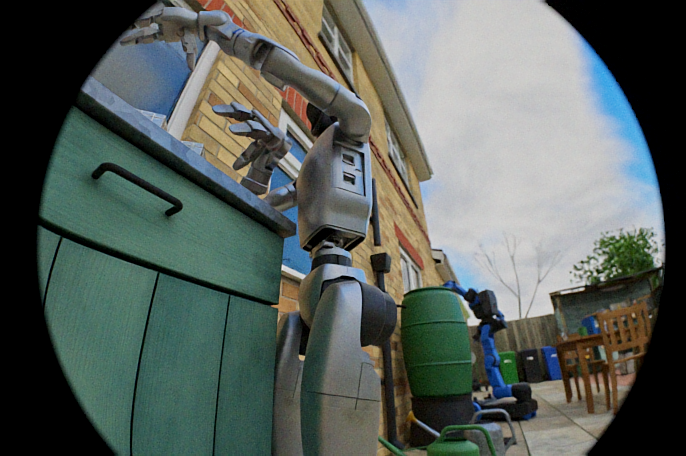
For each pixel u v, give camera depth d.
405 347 2.249
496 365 2.932
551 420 2.210
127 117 0.303
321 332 0.366
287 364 0.523
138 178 0.290
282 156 0.693
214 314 0.389
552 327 7.201
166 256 0.342
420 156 5.895
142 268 0.310
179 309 0.342
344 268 0.515
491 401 2.886
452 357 2.019
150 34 0.466
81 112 0.262
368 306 0.391
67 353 0.214
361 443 0.316
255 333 0.451
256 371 0.433
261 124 0.551
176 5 1.011
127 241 0.300
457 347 2.059
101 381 0.238
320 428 0.307
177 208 0.341
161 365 0.302
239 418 0.380
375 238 2.418
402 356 2.508
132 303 0.290
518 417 2.606
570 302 7.139
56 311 0.214
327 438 0.302
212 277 0.401
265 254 0.518
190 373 0.333
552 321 7.262
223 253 0.430
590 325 2.697
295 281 1.322
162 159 0.364
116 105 0.290
